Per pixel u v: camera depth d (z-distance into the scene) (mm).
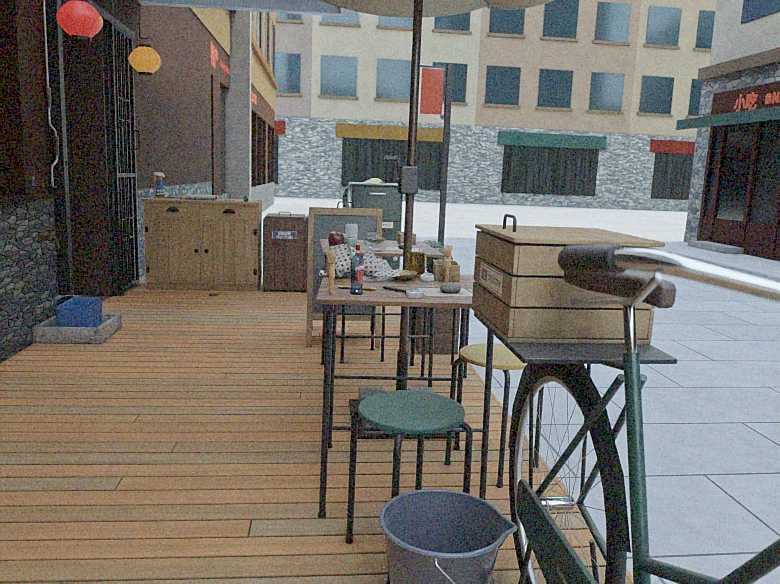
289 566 1796
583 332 1359
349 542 1917
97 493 2145
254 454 2493
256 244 5684
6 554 1787
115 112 5092
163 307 4987
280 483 2271
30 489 2150
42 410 2836
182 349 3873
